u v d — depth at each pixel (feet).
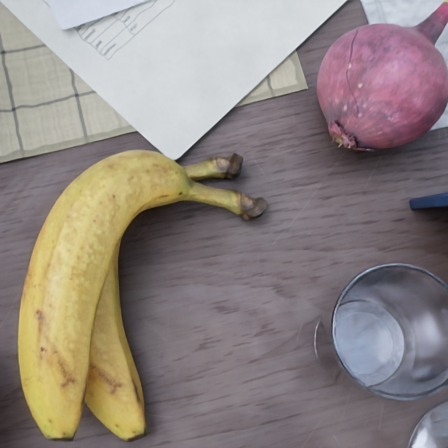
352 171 1.321
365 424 1.205
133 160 1.134
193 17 1.395
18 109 1.343
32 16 1.396
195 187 1.213
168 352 1.237
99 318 1.143
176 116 1.339
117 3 1.393
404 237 1.288
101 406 1.127
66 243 1.046
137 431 1.138
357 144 1.208
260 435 1.201
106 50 1.378
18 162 1.328
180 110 1.342
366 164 1.324
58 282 1.030
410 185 1.313
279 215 1.299
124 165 1.120
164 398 1.217
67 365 1.026
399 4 1.401
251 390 1.220
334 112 1.196
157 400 1.216
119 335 1.153
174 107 1.345
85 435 1.202
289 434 1.201
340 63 1.166
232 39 1.384
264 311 1.255
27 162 1.328
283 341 1.241
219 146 1.335
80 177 1.117
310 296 1.261
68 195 1.092
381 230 1.291
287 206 1.304
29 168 1.325
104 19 1.395
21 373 1.043
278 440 1.199
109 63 1.369
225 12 1.399
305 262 1.277
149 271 1.274
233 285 1.267
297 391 1.219
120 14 1.398
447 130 1.340
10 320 1.253
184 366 1.231
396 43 1.131
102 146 1.336
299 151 1.331
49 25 1.392
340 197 1.308
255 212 1.246
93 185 1.087
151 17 1.394
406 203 1.304
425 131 1.204
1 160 1.318
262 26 1.390
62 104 1.353
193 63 1.370
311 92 1.362
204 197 1.223
